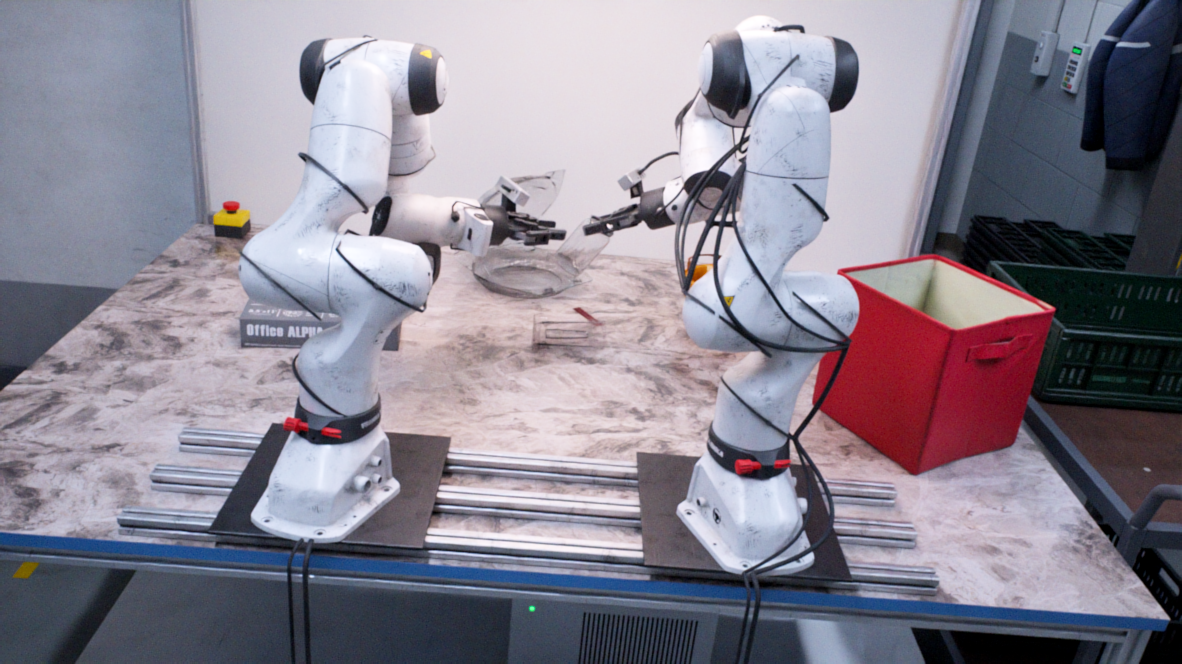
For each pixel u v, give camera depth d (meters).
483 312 2.160
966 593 1.419
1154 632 2.309
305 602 1.309
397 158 1.575
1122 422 2.005
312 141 1.325
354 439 1.377
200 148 2.419
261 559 1.368
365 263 1.287
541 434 1.713
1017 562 1.499
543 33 2.332
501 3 2.304
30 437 1.563
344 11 2.313
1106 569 1.504
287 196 2.501
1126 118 3.730
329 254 1.287
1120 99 3.728
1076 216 4.404
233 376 1.800
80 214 2.669
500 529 1.456
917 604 1.397
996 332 1.645
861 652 2.256
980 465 1.754
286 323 1.897
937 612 1.403
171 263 2.249
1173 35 3.636
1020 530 1.578
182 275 2.194
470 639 2.180
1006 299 1.795
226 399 1.724
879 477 1.686
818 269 2.579
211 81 2.381
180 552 1.363
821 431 1.814
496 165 2.466
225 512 1.375
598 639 2.020
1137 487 1.776
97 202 2.655
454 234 1.712
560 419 1.766
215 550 1.361
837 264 2.573
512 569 1.376
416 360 1.924
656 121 2.419
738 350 1.318
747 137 1.390
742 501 1.374
